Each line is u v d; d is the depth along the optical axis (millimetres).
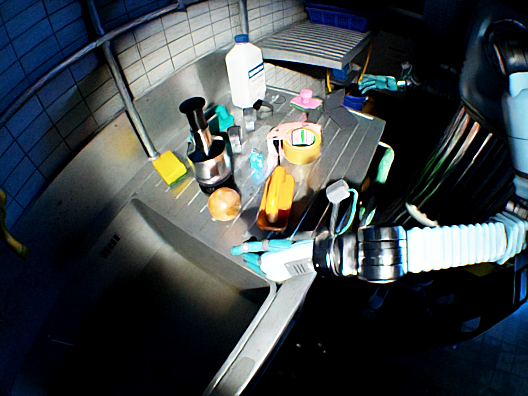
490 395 752
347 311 1222
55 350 449
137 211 668
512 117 229
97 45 365
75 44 336
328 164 667
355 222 1528
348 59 782
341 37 927
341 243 304
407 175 1731
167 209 607
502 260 262
